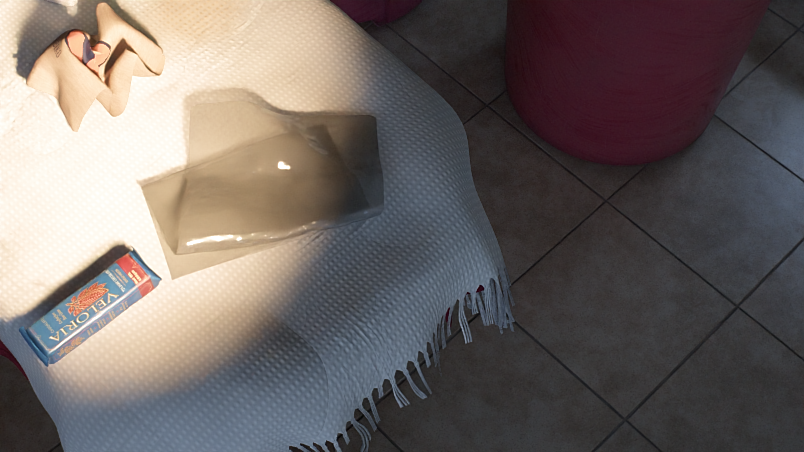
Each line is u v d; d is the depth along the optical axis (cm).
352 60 109.5
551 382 190.5
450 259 99.4
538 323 196.1
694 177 212.4
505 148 215.2
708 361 192.8
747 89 223.4
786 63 227.0
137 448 91.7
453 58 226.4
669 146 209.5
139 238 99.7
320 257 99.0
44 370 94.8
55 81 105.5
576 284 200.2
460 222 100.7
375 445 184.3
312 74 109.2
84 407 92.2
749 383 190.8
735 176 212.6
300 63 109.9
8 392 188.1
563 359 192.7
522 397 189.0
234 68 109.8
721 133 217.7
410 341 96.6
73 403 92.6
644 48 181.3
